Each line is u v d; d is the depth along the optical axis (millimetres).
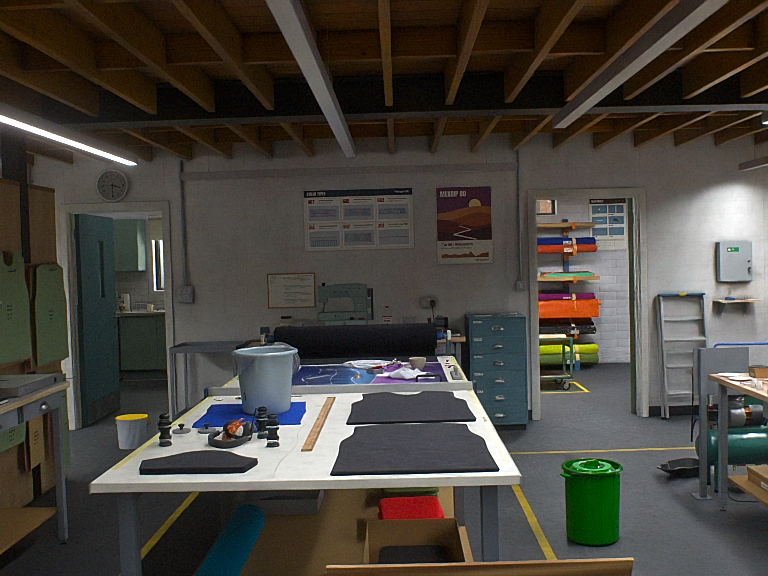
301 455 2604
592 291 10624
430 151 7043
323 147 7110
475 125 6360
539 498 4840
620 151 7069
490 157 7089
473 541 4141
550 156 7080
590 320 10344
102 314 7818
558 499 4807
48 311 5081
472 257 7115
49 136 4074
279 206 7134
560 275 10091
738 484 4326
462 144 7089
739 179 7060
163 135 6260
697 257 7089
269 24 3741
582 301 10109
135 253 10381
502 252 7116
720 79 4288
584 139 7070
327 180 7119
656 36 2552
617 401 7906
